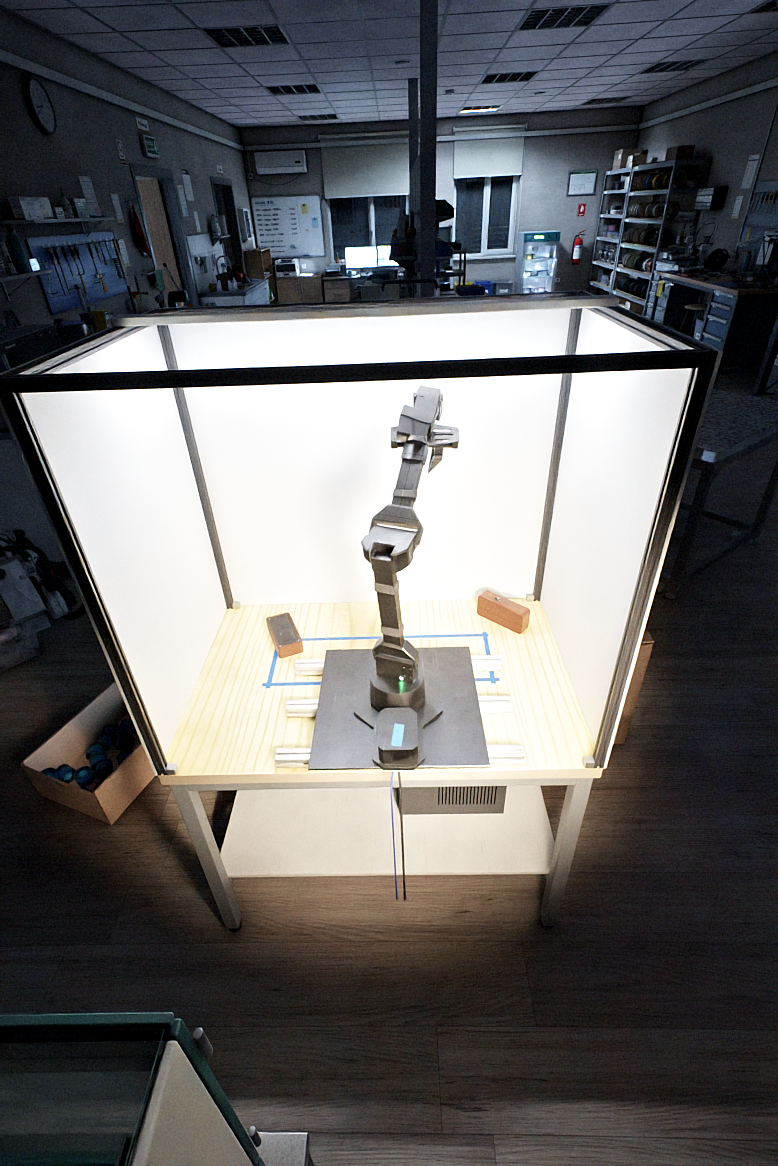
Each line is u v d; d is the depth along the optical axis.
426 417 1.102
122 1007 1.481
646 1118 1.269
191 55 4.858
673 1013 1.425
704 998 1.449
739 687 2.337
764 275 5.708
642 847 1.782
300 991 1.492
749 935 1.566
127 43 4.464
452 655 1.446
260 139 9.147
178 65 5.163
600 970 1.506
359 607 1.698
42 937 1.633
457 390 1.363
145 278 5.543
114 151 5.021
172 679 1.303
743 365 5.822
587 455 1.232
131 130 5.360
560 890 1.477
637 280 8.441
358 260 9.826
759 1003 1.437
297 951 1.571
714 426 2.664
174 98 6.444
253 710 1.363
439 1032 1.408
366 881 1.724
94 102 4.719
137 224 5.304
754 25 4.872
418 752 1.183
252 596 1.713
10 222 3.535
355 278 9.558
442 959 1.541
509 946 1.561
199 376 0.748
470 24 4.357
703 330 6.056
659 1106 1.285
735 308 5.490
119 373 0.759
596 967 1.512
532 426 1.411
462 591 1.694
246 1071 1.362
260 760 1.238
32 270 3.474
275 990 1.496
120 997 1.500
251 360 1.330
